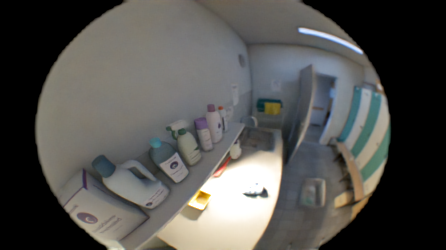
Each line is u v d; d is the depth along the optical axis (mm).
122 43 143
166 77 371
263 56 1522
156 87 346
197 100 588
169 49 321
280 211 824
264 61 1589
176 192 305
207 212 497
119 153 257
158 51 284
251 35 1006
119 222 88
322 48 618
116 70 187
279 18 319
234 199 579
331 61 706
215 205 549
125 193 154
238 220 409
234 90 1105
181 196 288
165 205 247
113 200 125
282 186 1232
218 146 553
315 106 2405
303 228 358
